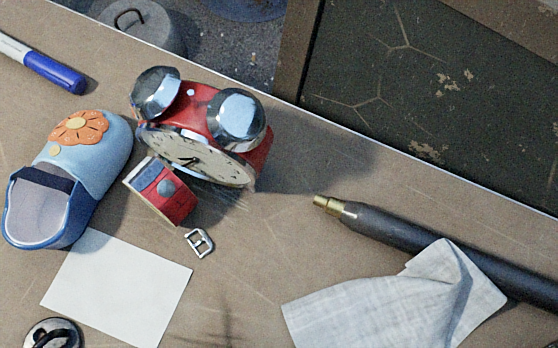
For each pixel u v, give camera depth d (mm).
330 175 425
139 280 395
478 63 424
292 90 586
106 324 384
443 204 416
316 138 436
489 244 405
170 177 363
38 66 442
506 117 445
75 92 442
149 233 409
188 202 380
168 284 394
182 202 375
